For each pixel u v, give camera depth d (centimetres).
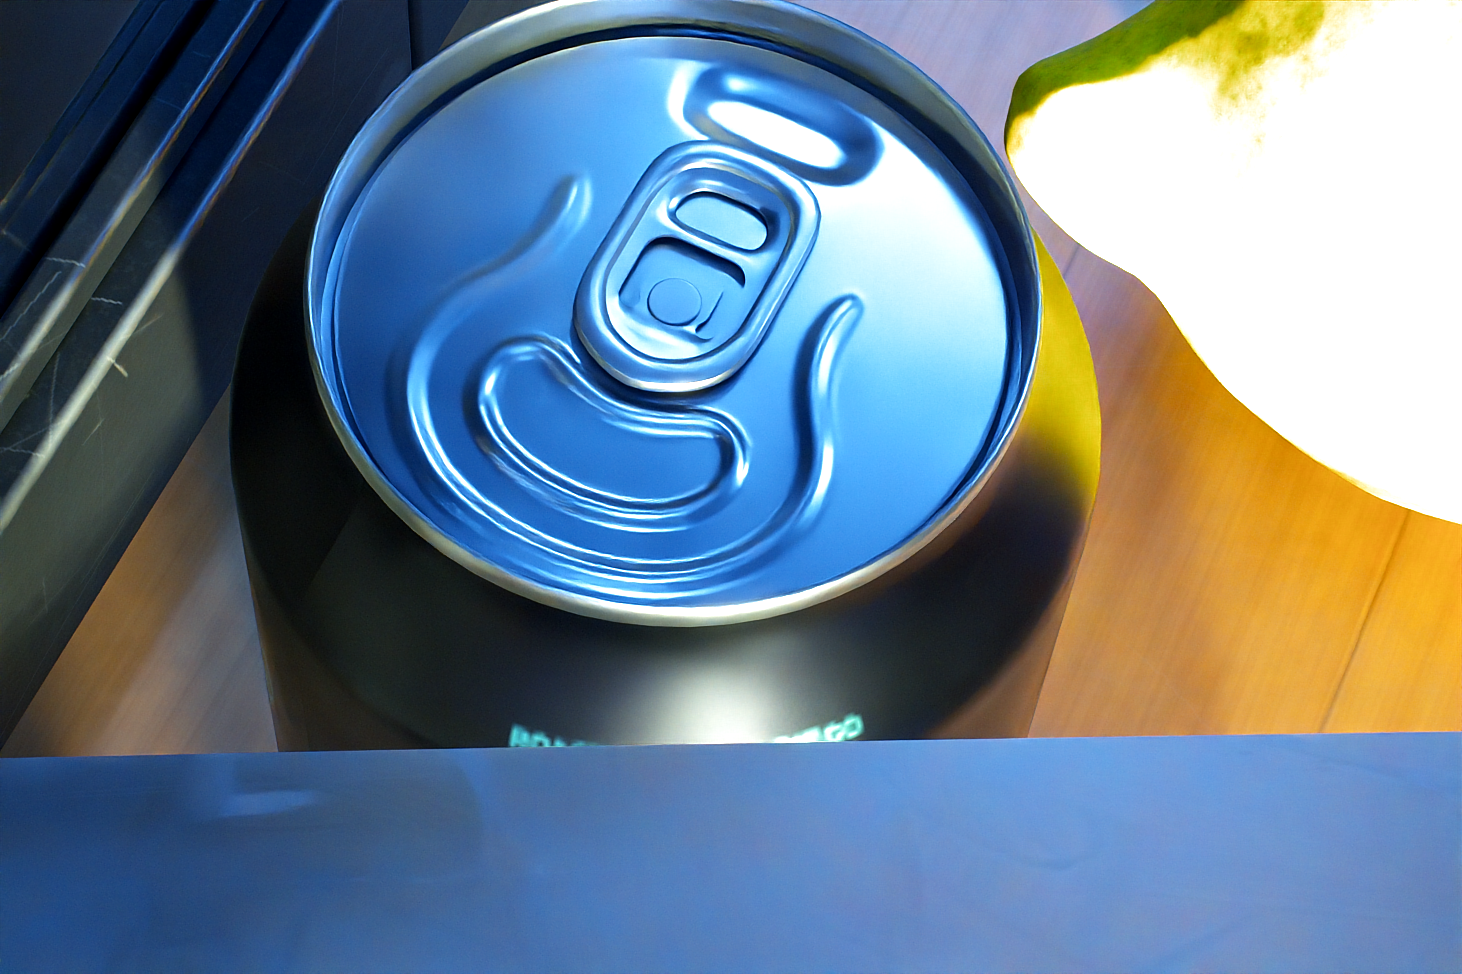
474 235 21.1
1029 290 20.9
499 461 20.3
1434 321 27.4
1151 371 32.8
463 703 20.4
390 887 7.5
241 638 30.9
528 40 21.8
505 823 7.9
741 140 21.7
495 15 34.4
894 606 20.3
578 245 21.1
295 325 21.1
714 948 7.1
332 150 29.6
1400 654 31.5
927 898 7.3
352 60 29.2
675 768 8.3
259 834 7.8
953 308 21.1
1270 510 32.1
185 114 27.1
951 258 21.3
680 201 21.3
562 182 21.3
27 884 7.5
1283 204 27.9
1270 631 31.5
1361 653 31.4
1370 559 31.9
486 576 19.7
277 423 21.1
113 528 28.1
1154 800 8.0
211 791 8.1
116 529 28.2
